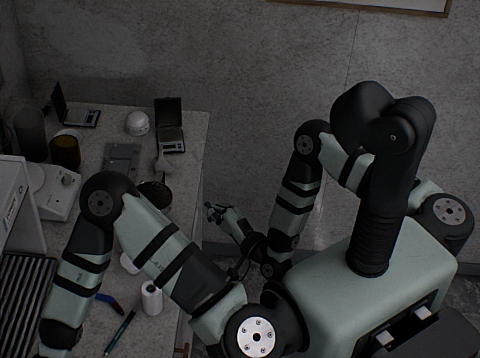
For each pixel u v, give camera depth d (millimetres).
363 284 997
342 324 945
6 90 1935
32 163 1701
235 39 2019
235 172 2415
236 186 2466
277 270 1400
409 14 1892
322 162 1278
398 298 987
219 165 2396
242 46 2035
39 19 2013
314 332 970
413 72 2054
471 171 2329
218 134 2293
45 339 1013
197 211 2243
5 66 1953
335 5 1891
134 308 1469
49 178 1677
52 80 2177
